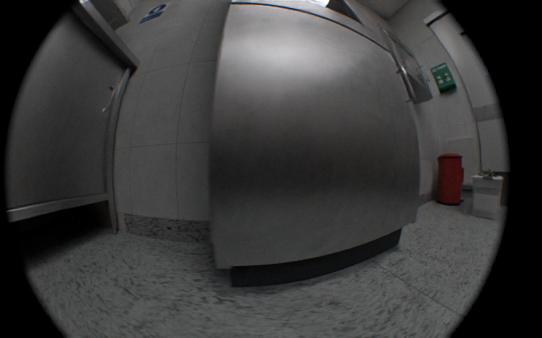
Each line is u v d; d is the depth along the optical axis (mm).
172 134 503
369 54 269
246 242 237
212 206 231
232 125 232
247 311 209
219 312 200
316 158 248
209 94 515
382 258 306
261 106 236
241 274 287
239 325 170
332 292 238
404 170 280
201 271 340
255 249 239
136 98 476
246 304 230
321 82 248
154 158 496
